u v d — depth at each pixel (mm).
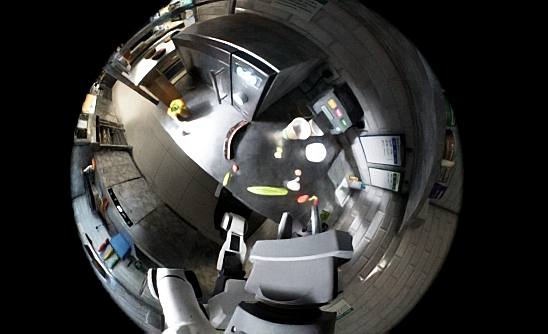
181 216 1128
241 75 155
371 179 511
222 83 222
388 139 228
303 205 550
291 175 496
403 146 154
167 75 518
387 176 348
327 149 542
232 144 382
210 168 388
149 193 752
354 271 286
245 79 164
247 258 1127
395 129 168
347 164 595
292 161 486
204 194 1204
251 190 431
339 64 169
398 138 167
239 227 705
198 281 108
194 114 323
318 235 76
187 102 296
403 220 167
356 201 636
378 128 261
